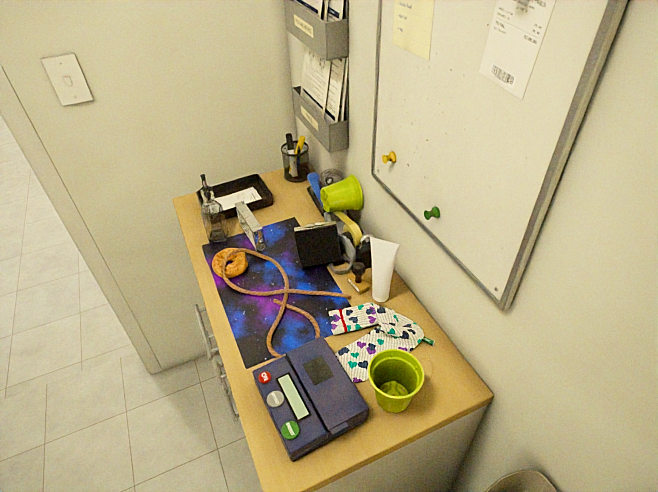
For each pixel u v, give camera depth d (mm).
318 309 956
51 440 1676
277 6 1175
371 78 864
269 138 1409
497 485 738
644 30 386
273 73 1283
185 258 1564
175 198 1285
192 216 1218
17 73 1028
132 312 1614
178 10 1086
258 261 1074
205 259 1088
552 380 640
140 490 1531
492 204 623
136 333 1686
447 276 825
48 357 1955
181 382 1837
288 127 1413
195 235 1157
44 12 980
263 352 880
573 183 503
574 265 538
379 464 780
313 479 701
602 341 533
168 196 1386
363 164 1023
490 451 877
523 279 631
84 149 1194
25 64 1024
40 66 1039
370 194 1038
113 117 1175
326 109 1062
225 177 1429
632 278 470
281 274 1038
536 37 472
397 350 773
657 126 400
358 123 980
